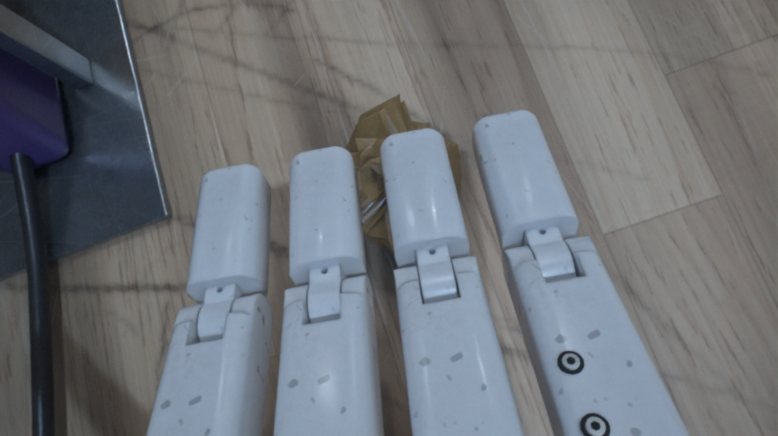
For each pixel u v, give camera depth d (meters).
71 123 0.208
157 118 0.206
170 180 0.200
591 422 0.064
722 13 0.176
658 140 0.172
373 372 0.079
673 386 0.159
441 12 0.193
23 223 0.192
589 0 0.185
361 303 0.085
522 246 0.096
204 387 0.078
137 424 0.185
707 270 0.163
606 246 0.169
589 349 0.072
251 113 0.199
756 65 0.171
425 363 0.075
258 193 0.106
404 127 0.166
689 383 0.158
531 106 0.181
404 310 0.082
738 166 0.167
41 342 0.185
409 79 0.191
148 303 0.193
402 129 0.166
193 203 0.197
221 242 0.098
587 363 0.070
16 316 0.201
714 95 0.172
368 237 0.170
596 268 0.081
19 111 0.181
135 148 0.201
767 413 0.153
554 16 0.186
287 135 0.195
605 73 0.179
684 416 0.157
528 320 0.079
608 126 0.176
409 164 0.101
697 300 0.162
